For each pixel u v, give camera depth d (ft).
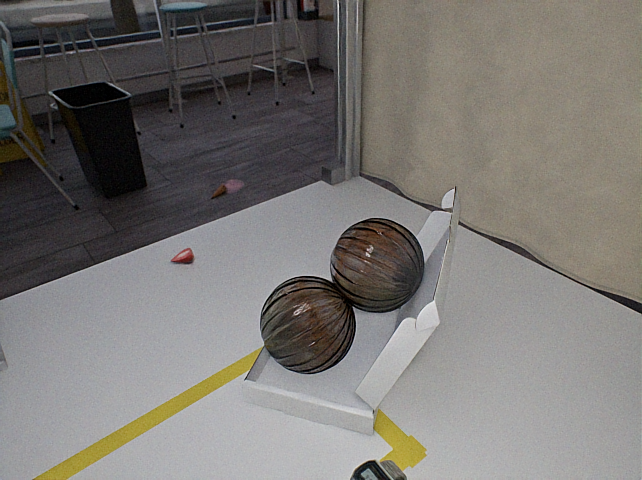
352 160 3.447
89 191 8.667
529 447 1.694
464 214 2.903
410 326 1.439
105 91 8.691
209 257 2.702
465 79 2.594
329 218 3.025
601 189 2.199
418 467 1.641
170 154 9.988
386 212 3.069
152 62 12.598
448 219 1.945
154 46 12.465
